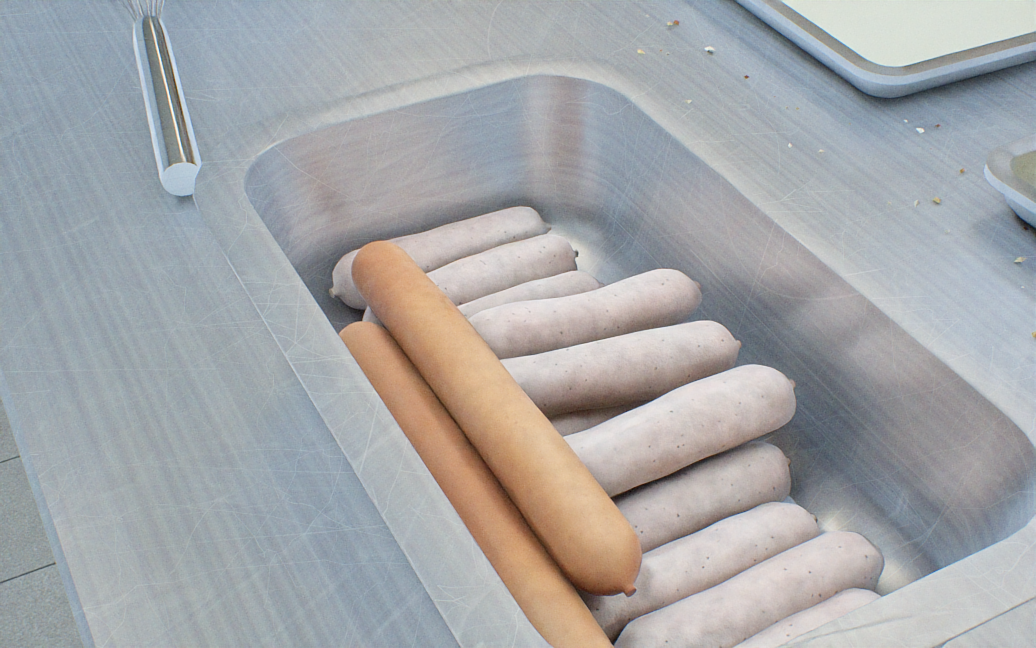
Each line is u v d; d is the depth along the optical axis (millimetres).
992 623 349
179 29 619
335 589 359
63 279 468
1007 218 494
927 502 348
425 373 362
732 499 357
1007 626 348
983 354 334
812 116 554
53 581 1508
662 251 437
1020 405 320
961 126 547
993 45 560
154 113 520
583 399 371
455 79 447
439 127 444
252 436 406
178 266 474
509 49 602
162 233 490
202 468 395
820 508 375
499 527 323
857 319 359
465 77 448
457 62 592
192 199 508
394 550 370
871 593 329
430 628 349
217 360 434
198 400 418
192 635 347
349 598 356
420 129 441
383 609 353
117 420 411
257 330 445
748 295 400
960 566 281
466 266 433
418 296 378
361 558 367
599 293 394
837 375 371
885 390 354
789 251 379
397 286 386
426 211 457
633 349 373
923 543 352
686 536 346
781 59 593
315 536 374
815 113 555
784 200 389
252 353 436
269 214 418
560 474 321
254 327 447
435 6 636
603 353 372
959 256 476
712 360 377
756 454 363
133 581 361
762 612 324
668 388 377
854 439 369
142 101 567
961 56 552
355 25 621
